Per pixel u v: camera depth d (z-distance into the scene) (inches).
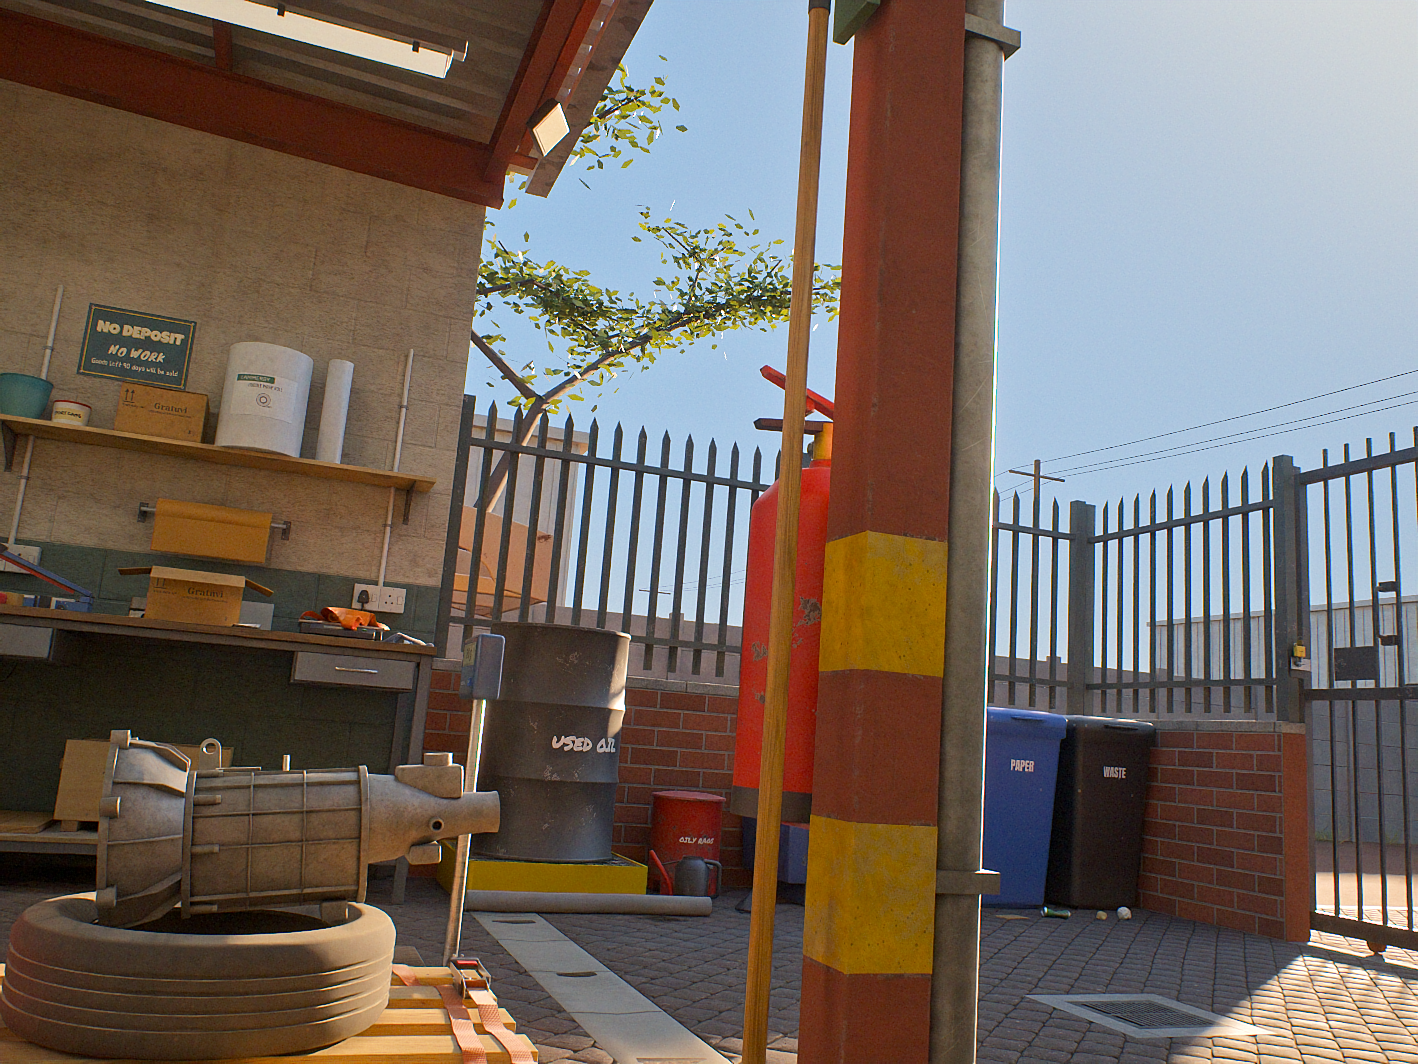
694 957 133.90
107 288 180.04
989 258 52.47
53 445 173.94
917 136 51.31
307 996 64.55
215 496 181.24
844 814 45.84
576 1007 105.12
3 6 180.67
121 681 172.49
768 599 52.82
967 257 52.31
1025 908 202.13
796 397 48.80
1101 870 207.39
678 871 172.24
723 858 202.63
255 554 176.85
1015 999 123.29
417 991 82.30
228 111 188.49
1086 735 207.67
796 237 50.44
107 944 61.44
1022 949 157.18
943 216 51.16
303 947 64.87
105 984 60.72
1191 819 205.51
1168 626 222.63
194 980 61.40
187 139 187.86
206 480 181.10
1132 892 209.45
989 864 199.14
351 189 196.52
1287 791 188.20
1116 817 209.45
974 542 49.84
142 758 69.19
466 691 108.30
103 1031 60.27
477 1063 67.09
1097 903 206.63
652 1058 90.30
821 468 54.42
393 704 186.30
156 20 182.48
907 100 51.41
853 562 48.06
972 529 49.90
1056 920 189.53
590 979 118.13
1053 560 243.18
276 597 182.28
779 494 48.27
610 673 174.79
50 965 61.99
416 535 191.72
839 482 50.41
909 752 46.48
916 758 46.55
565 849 166.47
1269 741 191.78
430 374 196.68
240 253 188.23
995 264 52.79
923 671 47.25
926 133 51.52
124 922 68.32
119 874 65.87
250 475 183.61
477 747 108.13
